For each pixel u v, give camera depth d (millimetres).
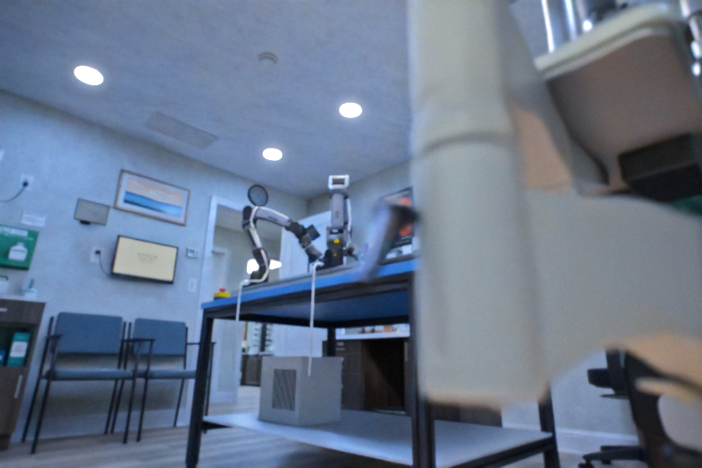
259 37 2523
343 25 2427
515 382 206
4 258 2776
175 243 3739
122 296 3332
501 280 221
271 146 3802
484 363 209
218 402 5443
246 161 4088
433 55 279
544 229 247
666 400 716
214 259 5934
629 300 250
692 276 272
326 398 2039
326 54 2659
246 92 3042
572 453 2481
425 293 242
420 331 245
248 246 6305
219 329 5675
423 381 234
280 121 3406
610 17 438
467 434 1703
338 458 2312
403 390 3413
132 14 2363
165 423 3358
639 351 301
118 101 3158
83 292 3141
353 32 2478
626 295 251
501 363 208
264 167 4211
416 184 270
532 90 366
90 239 3247
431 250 243
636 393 761
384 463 2204
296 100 3131
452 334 220
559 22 722
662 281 263
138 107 3231
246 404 5296
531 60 394
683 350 272
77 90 3034
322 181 4521
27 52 2667
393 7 2298
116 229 3401
